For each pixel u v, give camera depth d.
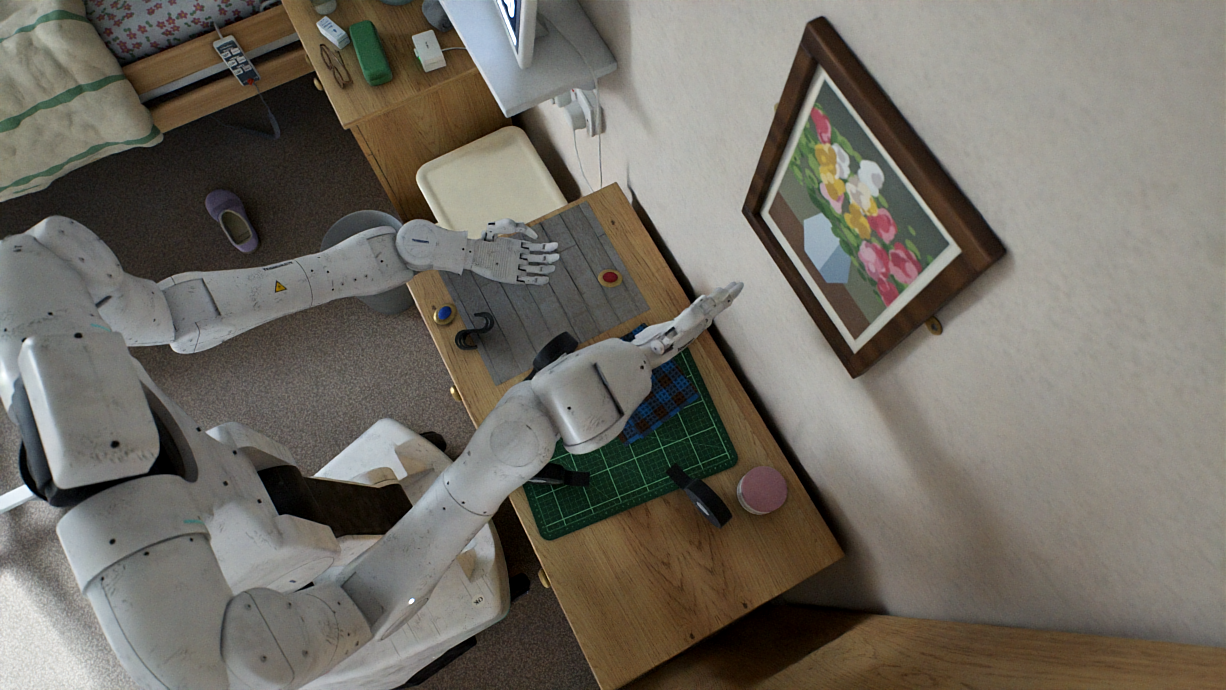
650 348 0.826
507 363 1.288
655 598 1.162
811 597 1.598
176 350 1.012
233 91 2.120
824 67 0.631
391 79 1.769
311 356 2.201
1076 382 0.555
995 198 0.543
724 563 1.178
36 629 1.960
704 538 1.191
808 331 0.961
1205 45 0.365
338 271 1.143
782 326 1.035
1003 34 0.471
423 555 0.843
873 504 1.031
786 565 1.176
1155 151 0.414
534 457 0.776
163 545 0.615
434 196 1.803
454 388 1.381
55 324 0.673
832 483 1.144
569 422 0.773
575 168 1.775
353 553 1.280
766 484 1.160
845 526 1.182
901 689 0.780
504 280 1.269
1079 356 0.540
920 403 0.782
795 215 0.828
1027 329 0.577
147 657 0.583
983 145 0.530
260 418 2.141
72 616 1.969
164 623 0.588
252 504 0.876
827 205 0.754
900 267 0.685
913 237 0.645
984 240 0.558
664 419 1.247
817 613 1.461
